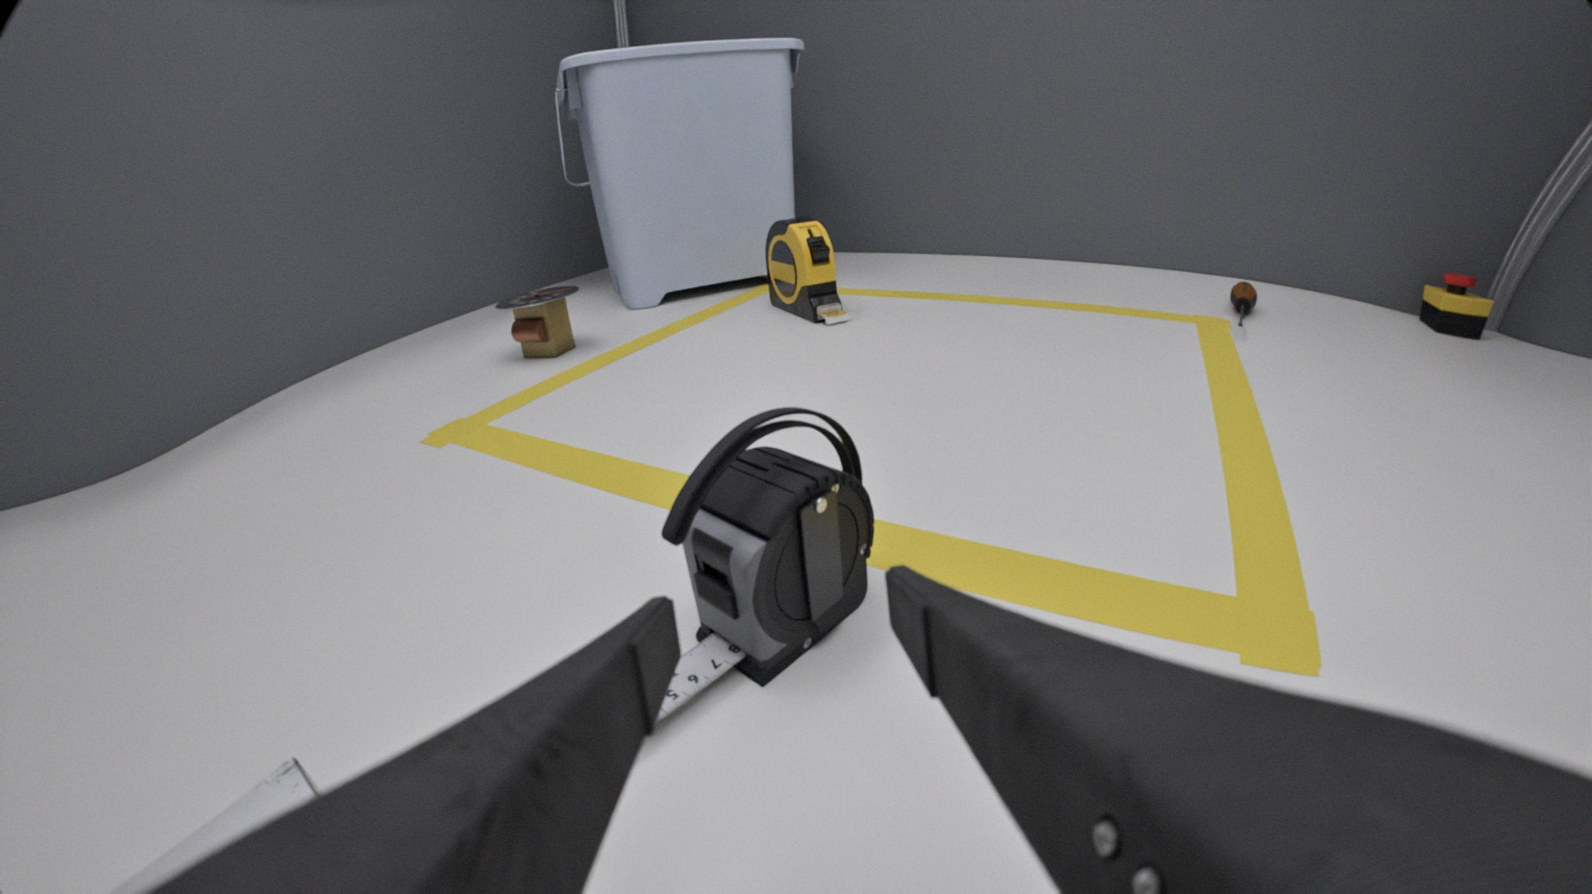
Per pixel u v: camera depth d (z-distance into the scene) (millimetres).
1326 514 266
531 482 379
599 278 1101
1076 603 240
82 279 445
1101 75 758
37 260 422
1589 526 216
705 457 199
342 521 350
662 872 153
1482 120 496
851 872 151
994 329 593
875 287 802
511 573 291
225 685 208
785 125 783
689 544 217
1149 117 751
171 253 509
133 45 447
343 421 534
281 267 663
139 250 479
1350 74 549
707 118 739
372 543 324
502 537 322
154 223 486
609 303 872
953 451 370
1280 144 660
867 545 246
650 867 155
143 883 117
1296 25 560
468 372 629
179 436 557
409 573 295
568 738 60
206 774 163
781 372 525
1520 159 493
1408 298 626
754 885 149
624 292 807
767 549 200
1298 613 210
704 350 605
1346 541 243
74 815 150
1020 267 872
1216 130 706
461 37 814
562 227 1105
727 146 764
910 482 342
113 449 486
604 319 780
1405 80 517
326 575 294
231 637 240
